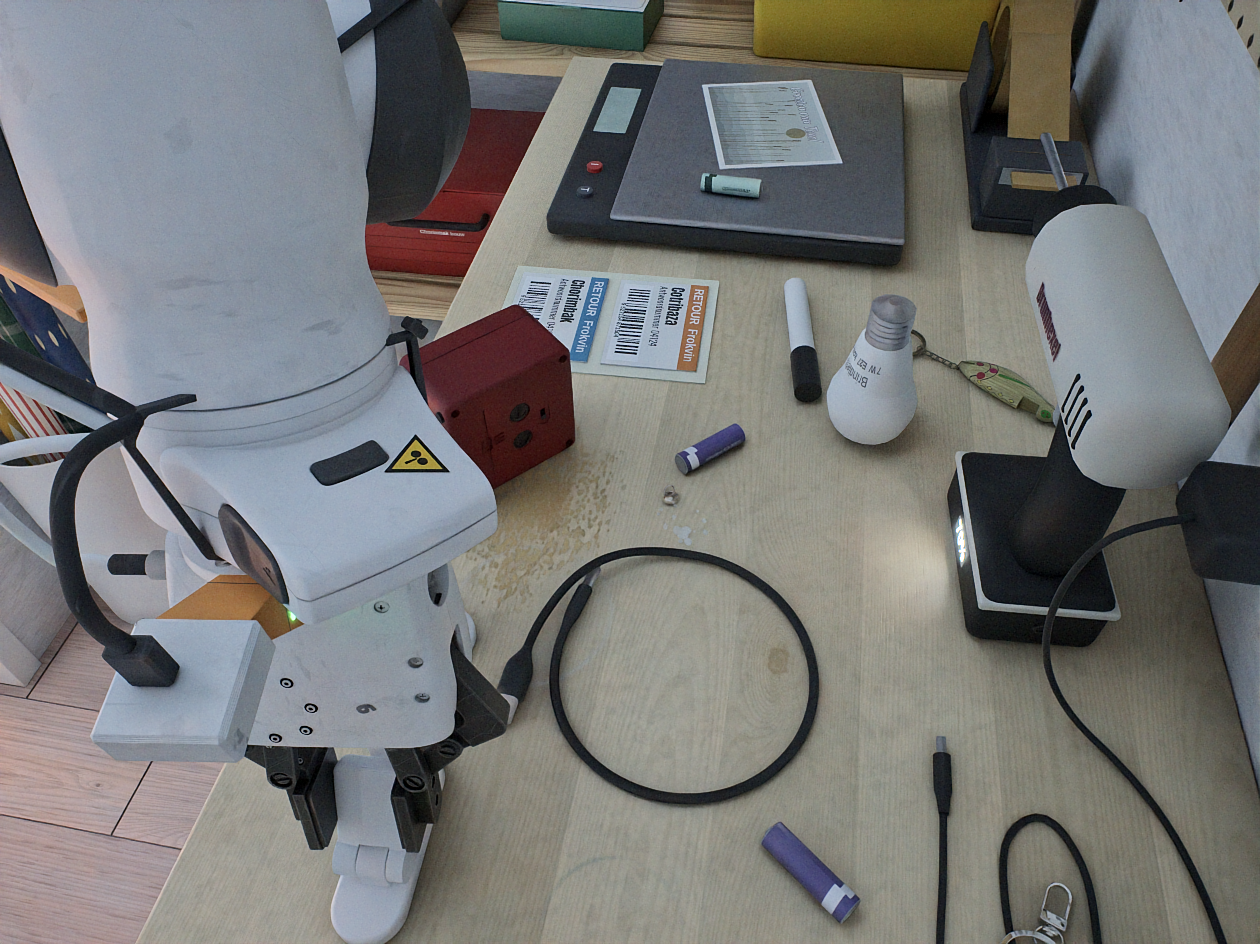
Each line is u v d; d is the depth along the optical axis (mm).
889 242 726
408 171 350
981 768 475
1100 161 835
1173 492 592
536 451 604
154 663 240
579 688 509
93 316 256
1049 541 469
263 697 346
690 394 660
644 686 509
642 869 445
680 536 575
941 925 423
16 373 237
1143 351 385
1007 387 642
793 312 692
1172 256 654
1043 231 467
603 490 601
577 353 687
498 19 1123
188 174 224
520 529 581
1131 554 561
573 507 593
